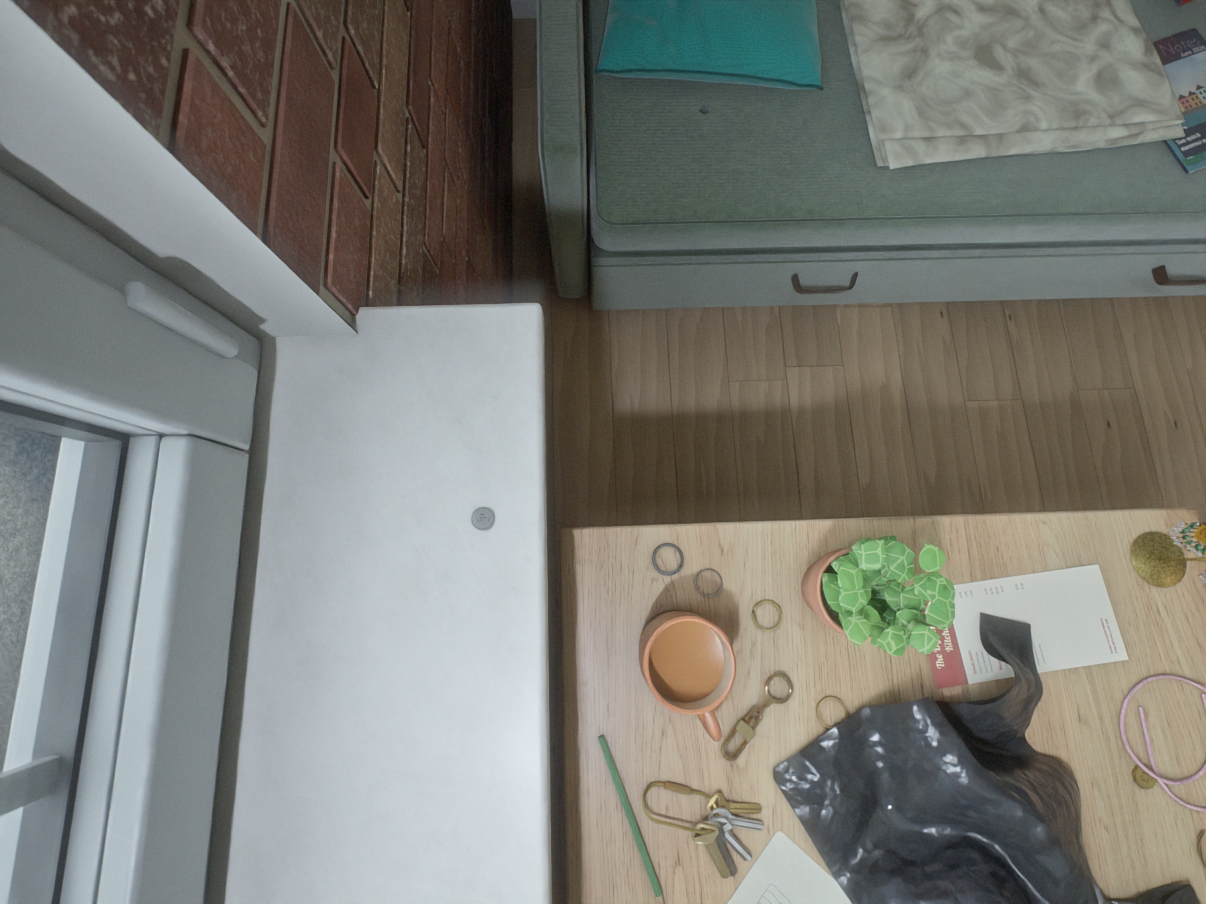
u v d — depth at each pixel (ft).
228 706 1.298
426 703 1.305
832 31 3.693
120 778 0.969
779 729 1.880
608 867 1.785
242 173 1.010
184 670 1.065
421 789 1.267
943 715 1.738
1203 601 1.991
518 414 1.458
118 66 0.741
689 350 4.745
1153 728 1.898
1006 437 4.623
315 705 1.301
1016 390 4.712
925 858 1.720
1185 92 3.604
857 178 3.476
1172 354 4.804
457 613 1.349
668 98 3.584
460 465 1.427
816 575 1.772
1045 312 4.870
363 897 1.220
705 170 3.474
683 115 3.556
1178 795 1.855
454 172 2.709
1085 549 2.024
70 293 0.851
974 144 3.443
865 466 4.553
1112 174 3.506
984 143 3.446
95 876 0.939
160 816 0.996
